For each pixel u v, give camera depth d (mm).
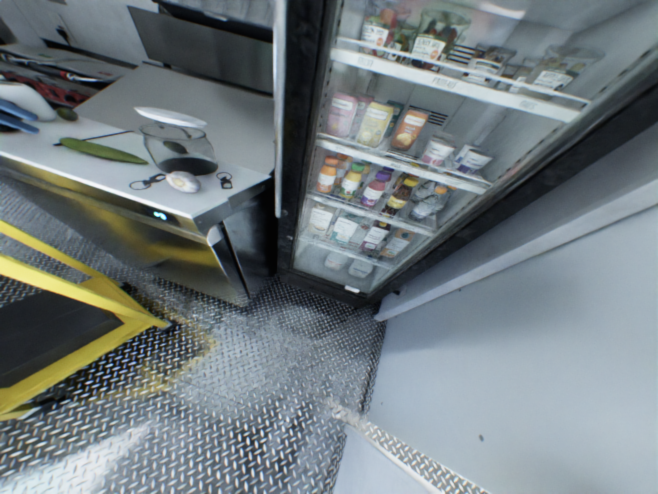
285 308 1173
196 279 818
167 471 659
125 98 644
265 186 557
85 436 678
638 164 356
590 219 394
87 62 775
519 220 549
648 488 224
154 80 678
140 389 792
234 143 603
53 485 599
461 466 407
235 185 487
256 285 985
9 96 468
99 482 618
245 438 750
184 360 890
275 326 1083
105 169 428
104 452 662
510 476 332
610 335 314
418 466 788
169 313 1024
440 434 486
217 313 1073
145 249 689
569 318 374
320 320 1161
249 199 523
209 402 804
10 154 402
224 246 542
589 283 375
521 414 363
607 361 302
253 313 1112
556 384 341
